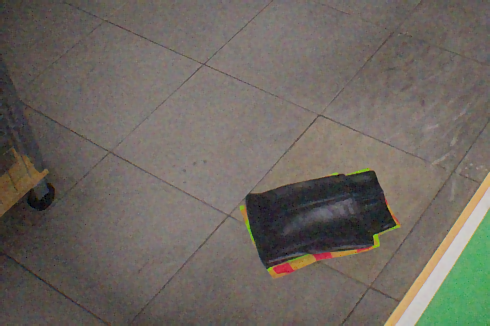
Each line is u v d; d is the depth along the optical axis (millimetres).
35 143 2099
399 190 2210
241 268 2050
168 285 2020
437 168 2258
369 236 2072
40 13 2826
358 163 2285
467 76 2509
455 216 2136
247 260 2067
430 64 2555
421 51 2599
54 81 2575
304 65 2578
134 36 2715
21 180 2133
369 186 2211
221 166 2298
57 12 2826
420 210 2158
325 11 2761
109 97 2514
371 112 2421
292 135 2371
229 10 2790
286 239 2086
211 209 2190
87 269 2060
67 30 2753
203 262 2067
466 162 2266
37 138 2400
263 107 2456
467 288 1003
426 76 2518
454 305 986
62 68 2617
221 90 2515
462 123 2372
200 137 2380
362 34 2670
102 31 2741
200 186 2249
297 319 1937
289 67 2575
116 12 2809
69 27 2764
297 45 2646
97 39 2712
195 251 2095
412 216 2145
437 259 1041
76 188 2257
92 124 2434
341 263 2049
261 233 2077
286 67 2575
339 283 2006
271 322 1934
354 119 2404
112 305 1980
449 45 2613
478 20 2692
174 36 2707
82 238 2132
